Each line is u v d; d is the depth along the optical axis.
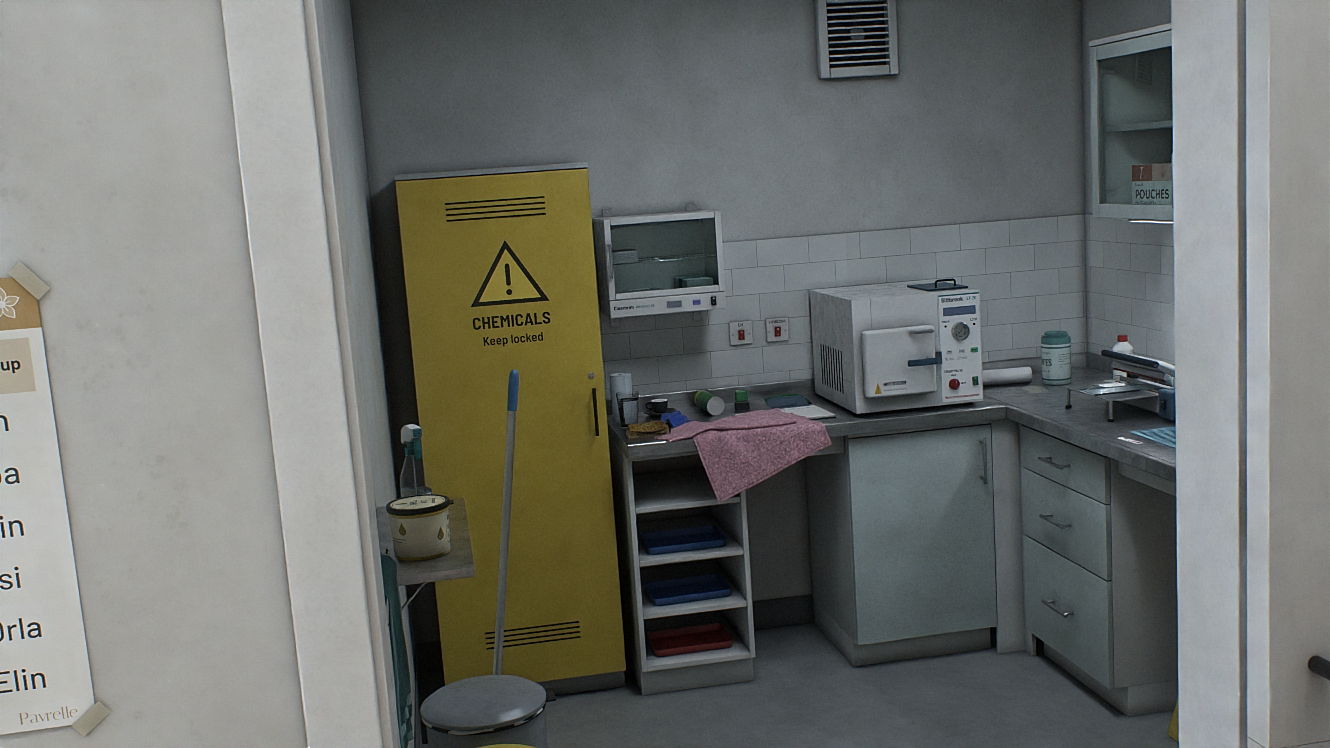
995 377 4.948
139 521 1.233
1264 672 1.413
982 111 5.023
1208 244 1.447
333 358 1.234
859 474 4.536
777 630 5.122
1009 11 4.988
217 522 1.246
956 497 4.613
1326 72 1.322
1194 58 1.440
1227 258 1.415
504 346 4.362
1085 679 4.393
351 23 4.518
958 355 4.569
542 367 4.394
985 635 4.777
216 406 1.231
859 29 4.860
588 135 4.769
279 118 1.196
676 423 4.576
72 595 1.230
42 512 1.215
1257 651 1.422
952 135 5.015
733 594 4.633
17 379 1.195
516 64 4.689
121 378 1.213
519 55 4.687
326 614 1.266
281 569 1.263
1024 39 5.014
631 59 4.759
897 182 5.001
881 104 4.948
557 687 4.623
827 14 4.821
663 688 4.583
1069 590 4.305
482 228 4.296
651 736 4.233
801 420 4.507
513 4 4.659
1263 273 1.350
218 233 1.211
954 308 4.542
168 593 1.247
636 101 4.783
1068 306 5.189
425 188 4.246
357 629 1.273
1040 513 4.463
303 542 1.252
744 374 4.990
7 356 1.191
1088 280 5.167
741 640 4.700
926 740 4.065
